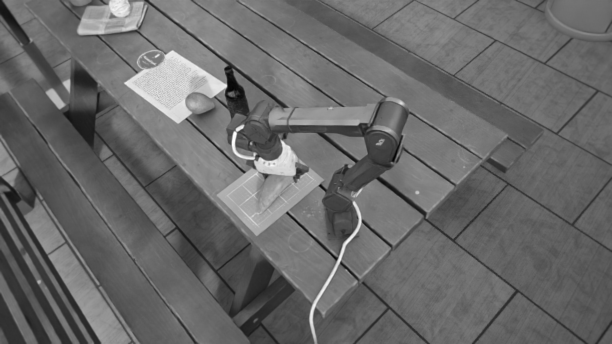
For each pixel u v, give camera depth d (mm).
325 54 1527
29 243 1829
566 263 1803
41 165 1742
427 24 2744
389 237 1110
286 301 1800
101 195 1636
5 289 1211
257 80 1477
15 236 1672
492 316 1705
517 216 1941
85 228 1559
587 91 2329
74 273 1945
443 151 1251
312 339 1706
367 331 1709
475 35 2651
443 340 1668
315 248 1108
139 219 1563
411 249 1890
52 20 1769
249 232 1148
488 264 1825
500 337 1659
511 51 2547
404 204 1161
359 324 1725
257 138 942
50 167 1733
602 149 2110
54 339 1279
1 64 2836
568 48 2526
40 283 1552
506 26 2676
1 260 1315
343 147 1287
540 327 1668
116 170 2262
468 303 1740
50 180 1695
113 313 1827
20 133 1853
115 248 1503
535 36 2606
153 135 1370
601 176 2025
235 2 1745
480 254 1853
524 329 1669
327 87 1433
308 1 2236
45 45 2917
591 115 2234
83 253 1502
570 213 1931
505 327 1678
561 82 2379
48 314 1347
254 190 1220
